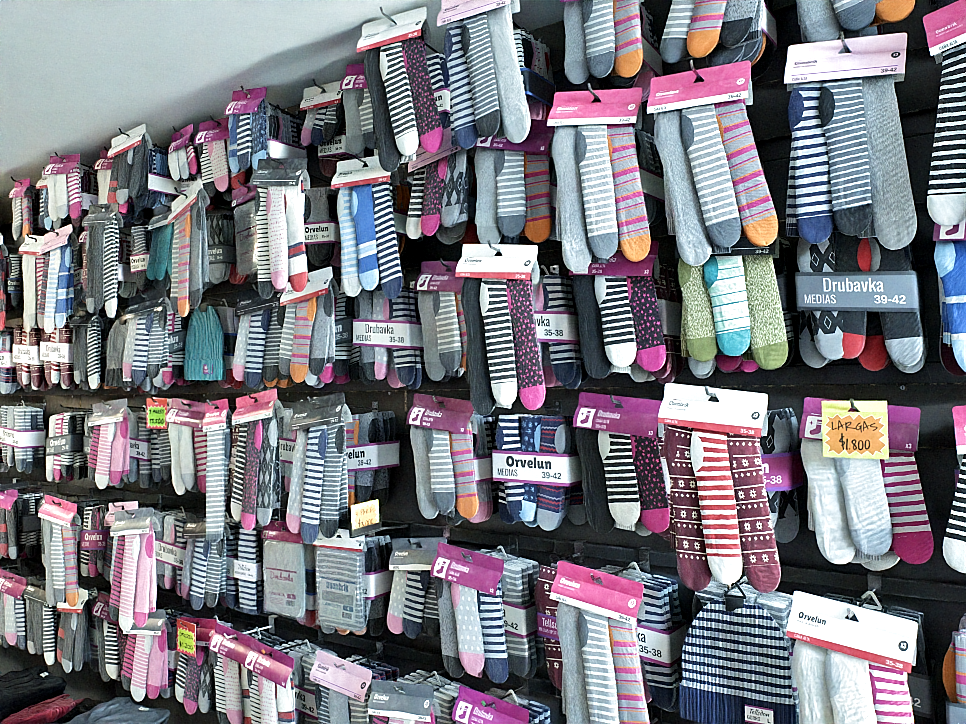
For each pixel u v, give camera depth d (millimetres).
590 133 1592
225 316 2449
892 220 1315
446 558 1810
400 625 1969
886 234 1321
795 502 1498
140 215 2870
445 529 2042
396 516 2188
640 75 1685
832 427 1375
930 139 1463
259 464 2144
